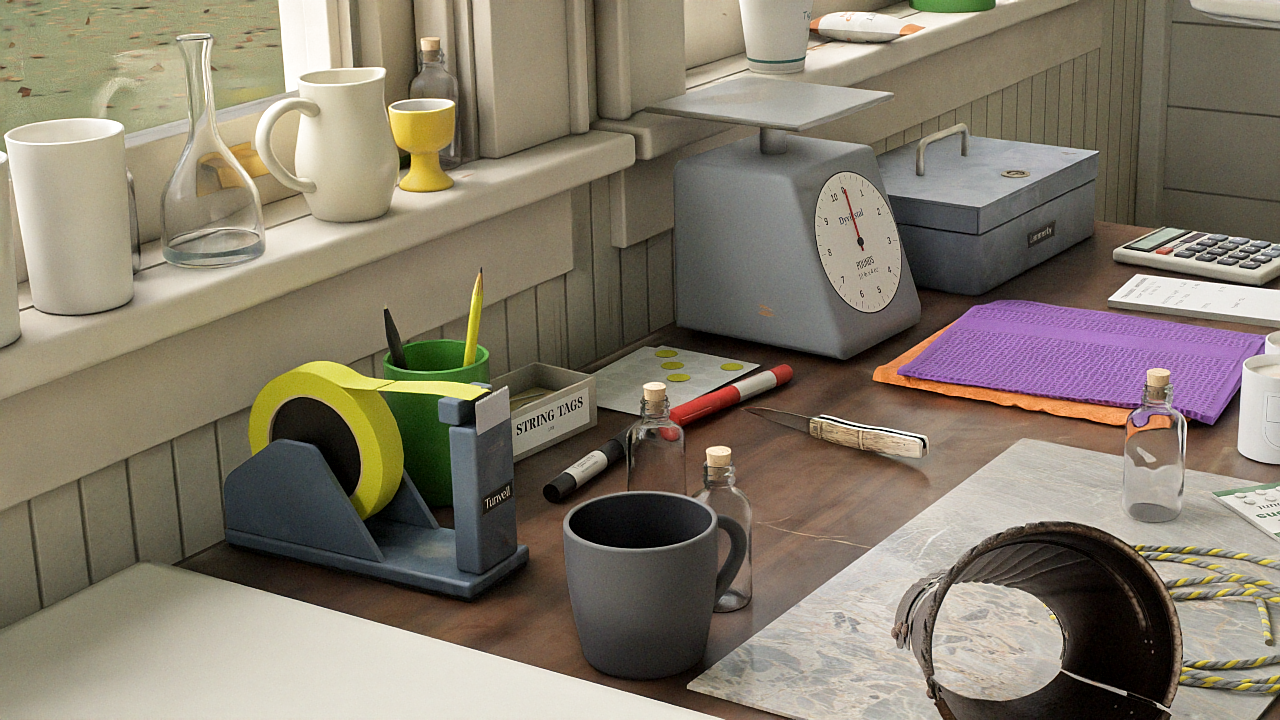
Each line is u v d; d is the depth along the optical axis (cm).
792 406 166.8
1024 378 167.6
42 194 129.8
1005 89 253.1
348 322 158.2
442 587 134.6
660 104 179.6
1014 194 194.9
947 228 192.3
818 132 213.3
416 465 148.1
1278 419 151.3
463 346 152.0
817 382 172.0
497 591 135.7
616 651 122.6
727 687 121.7
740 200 176.9
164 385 143.5
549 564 139.4
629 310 192.7
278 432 141.3
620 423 164.2
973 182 198.4
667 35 187.4
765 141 180.7
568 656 126.7
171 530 148.6
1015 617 129.4
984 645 125.9
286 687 119.9
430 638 125.4
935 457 155.7
